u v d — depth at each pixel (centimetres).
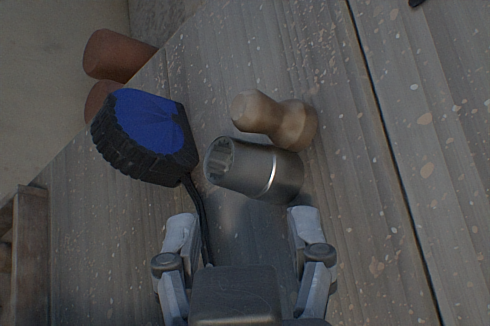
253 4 43.5
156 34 100.3
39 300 56.5
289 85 38.9
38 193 61.3
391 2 34.2
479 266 27.2
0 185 81.9
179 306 22.7
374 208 32.1
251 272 18.4
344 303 32.2
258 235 38.1
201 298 17.5
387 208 31.5
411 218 30.9
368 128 33.5
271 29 41.5
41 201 61.2
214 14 46.9
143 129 42.8
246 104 34.0
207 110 44.9
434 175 29.9
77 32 102.3
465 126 29.2
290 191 36.0
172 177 43.5
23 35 95.4
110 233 51.4
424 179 30.2
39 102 91.6
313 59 37.8
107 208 52.6
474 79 29.4
